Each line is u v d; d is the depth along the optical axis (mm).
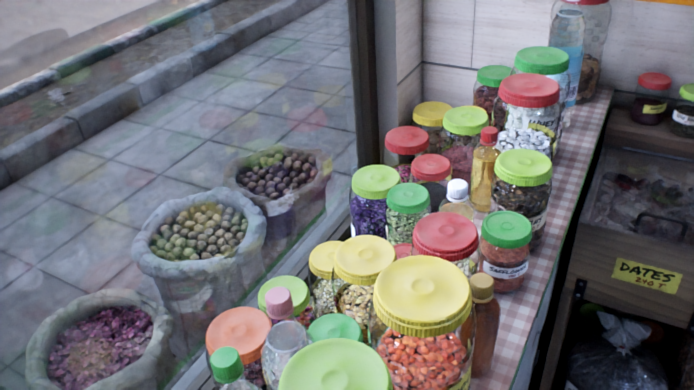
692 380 1381
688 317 1068
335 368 476
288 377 473
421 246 696
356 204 1310
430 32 1516
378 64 1452
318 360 486
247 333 912
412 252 1010
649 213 1024
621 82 1337
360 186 1237
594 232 1073
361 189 1231
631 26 1258
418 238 701
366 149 1570
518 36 1402
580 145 1138
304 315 1088
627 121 1296
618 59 1312
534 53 1019
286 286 1060
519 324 766
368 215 1263
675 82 1275
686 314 1067
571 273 1152
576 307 1778
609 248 1075
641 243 1035
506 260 778
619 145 1289
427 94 1626
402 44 1427
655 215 1019
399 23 1381
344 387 460
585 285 1148
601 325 1653
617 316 1716
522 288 821
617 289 1116
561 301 1205
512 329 760
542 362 1825
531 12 1354
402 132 1426
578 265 1132
